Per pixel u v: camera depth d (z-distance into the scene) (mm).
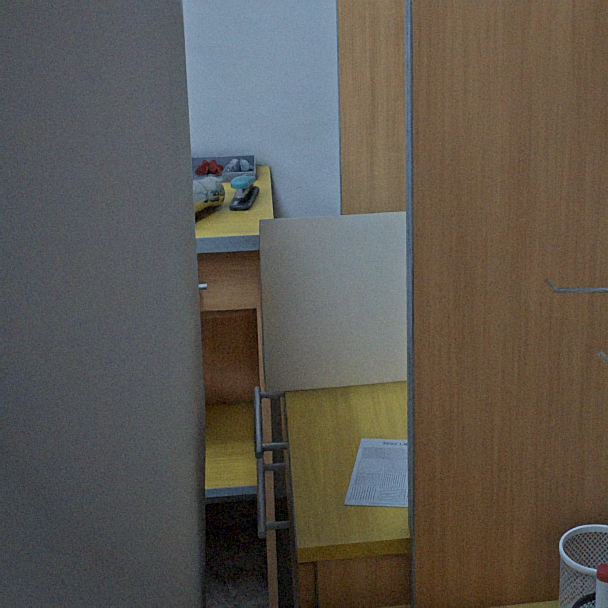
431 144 1065
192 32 2429
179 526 830
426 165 1069
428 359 1118
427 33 1038
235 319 2578
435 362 1120
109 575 372
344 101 1949
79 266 334
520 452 1160
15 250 233
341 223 1480
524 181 1088
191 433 1154
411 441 1145
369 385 1535
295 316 1495
